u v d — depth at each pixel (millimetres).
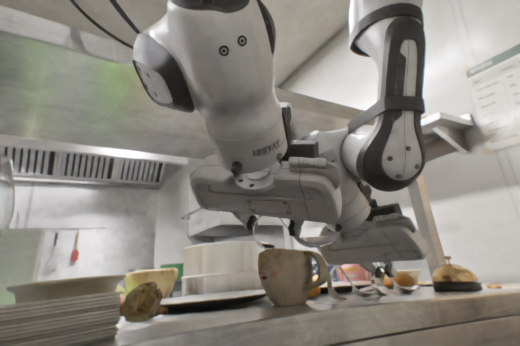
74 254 3279
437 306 551
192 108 353
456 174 1640
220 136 343
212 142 364
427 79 1824
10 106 639
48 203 3364
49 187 3410
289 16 2278
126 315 491
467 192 1592
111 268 3454
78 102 635
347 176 596
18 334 315
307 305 515
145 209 3797
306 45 2569
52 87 587
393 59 498
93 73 554
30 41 482
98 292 503
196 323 406
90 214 3509
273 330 394
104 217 3564
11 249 880
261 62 306
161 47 334
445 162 1689
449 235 1639
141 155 2943
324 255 700
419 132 505
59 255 3278
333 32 2463
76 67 538
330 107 767
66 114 676
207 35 280
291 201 409
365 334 461
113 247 3520
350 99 2277
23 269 879
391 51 499
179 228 3927
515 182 1449
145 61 344
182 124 745
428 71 1825
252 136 338
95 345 330
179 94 342
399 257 611
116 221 3609
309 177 380
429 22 1862
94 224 3499
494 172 1513
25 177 3264
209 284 826
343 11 2283
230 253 848
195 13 275
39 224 3278
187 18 279
